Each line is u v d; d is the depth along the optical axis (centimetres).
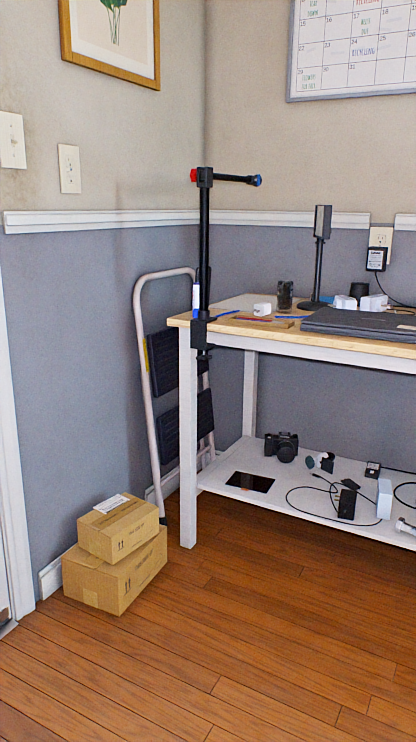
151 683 124.9
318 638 138.5
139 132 158.5
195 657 132.2
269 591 155.0
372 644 136.8
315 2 162.2
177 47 168.7
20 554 139.6
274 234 187.7
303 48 167.1
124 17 144.2
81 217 140.3
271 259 190.6
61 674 126.9
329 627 142.1
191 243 194.1
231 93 182.3
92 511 154.7
